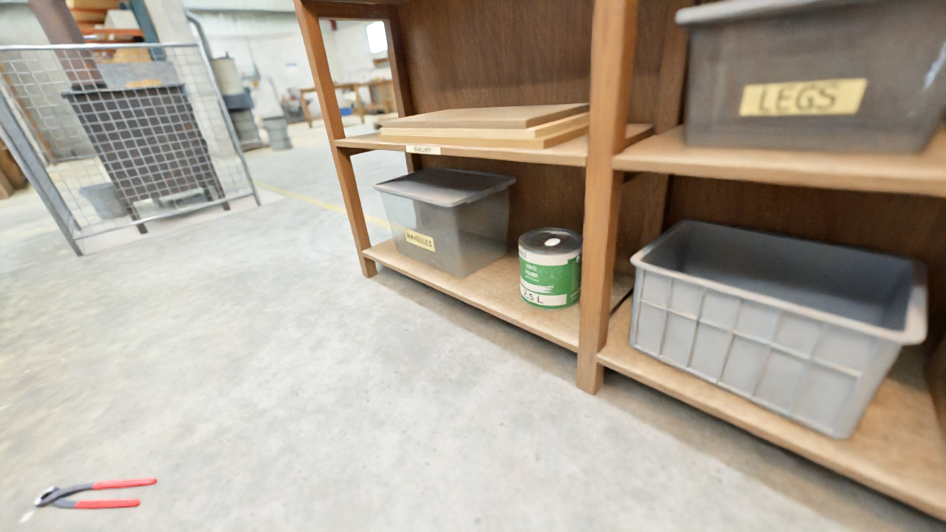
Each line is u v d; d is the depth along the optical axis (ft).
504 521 1.952
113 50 20.350
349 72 37.127
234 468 2.407
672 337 2.201
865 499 1.869
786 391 1.837
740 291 1.819
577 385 2.696
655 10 2.434
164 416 2.887
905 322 1.541
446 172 4.216
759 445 2.179
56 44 6.420
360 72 35.825
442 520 1.989
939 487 1.534
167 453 2.569
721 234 2.537
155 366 3.475
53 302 4.983
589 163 1.975
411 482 2.197
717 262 2.619
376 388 2.920
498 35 3.313
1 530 2.195
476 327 3.500
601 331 2.395
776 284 2.398
